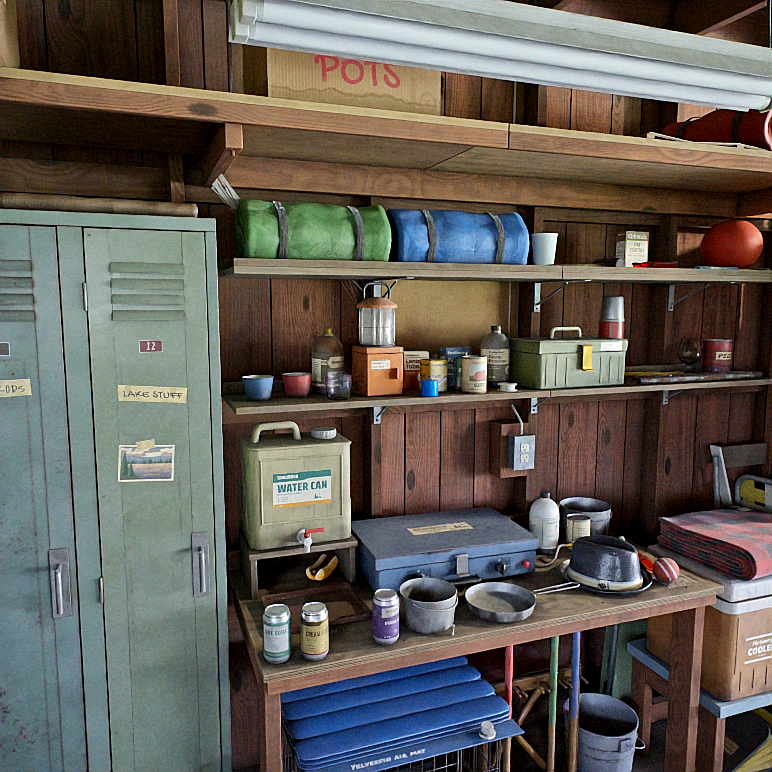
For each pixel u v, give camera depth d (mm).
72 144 1793
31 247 1391
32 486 1446
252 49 1551
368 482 2258
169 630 1589
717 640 2070
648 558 2181
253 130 1636
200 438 1560
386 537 2012
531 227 2347
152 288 1476
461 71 1318
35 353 1417
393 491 2365
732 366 2865
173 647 1597
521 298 2428
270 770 1586
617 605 1844
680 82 1338
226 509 2159
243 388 2023
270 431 2180
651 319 2656
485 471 2488
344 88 1500
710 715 2093
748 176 2235
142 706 1588
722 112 2127
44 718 1513
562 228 2477
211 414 1565
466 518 2190
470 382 2023
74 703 1533
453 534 2040
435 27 1130
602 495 2698
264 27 1108
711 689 2101
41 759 1522
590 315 2570
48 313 1417
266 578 2016
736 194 2584
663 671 2262
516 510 2525
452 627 1675
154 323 1494
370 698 1868
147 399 1507
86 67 1869
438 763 2323
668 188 2470
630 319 2642
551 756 2086
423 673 1999
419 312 2307
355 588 1947
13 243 1378
